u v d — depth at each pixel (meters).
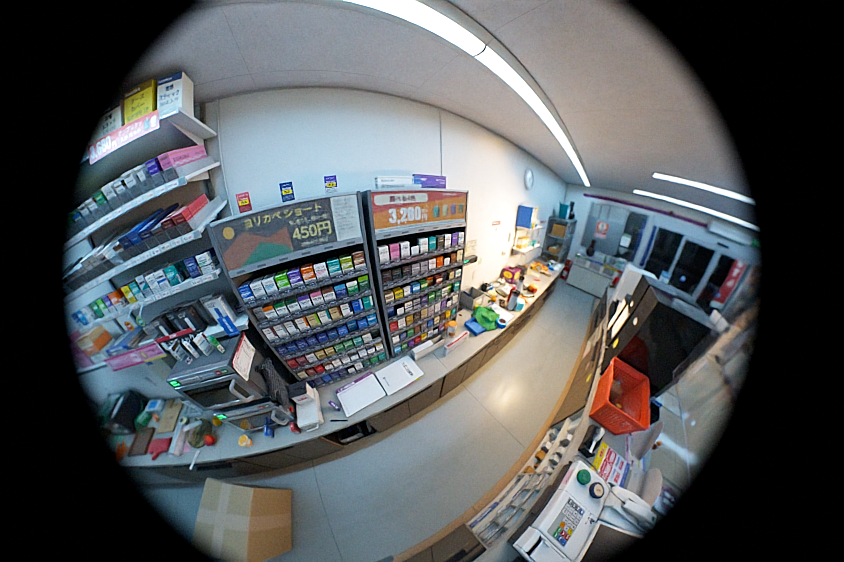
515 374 1.610
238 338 0.511
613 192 1.979
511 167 1.507
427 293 1.131
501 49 0.275
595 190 2.341
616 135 0.498
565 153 1.224
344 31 0.211
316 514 0.426
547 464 0.518
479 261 1.803
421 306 1.121
